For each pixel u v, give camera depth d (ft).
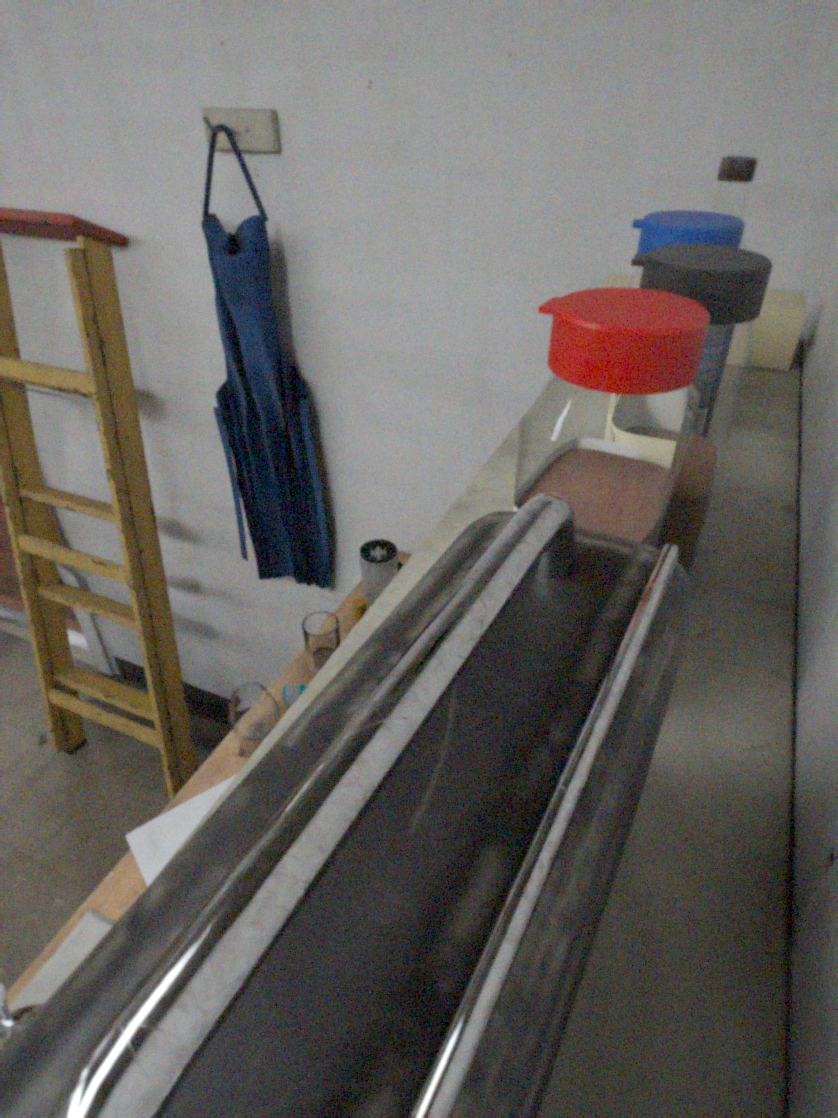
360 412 4.550
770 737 1.171
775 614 1.430
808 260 3.092
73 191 4.552
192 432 5.302
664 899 0.946
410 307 4.006
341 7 3.322
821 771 0.984
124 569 5.318
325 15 3.369
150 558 5.418
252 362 4.327
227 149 3.884
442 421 4.328
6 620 8.697
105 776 6.805
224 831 0.477
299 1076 0.356
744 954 0.887
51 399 5.786
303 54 3.507
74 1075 0.271
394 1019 0.377
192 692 7.423
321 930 0.416
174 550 6.205
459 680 0.583
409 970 0.398
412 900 0.431
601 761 0.530
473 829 0.470
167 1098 0.271
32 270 5.086
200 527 5.878
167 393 5.189
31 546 5.675
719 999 0.845
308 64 3.523
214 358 4.818
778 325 2.461
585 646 0.617
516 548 0.544
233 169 4.001
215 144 3.808
